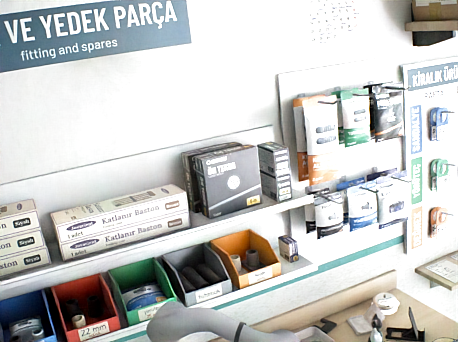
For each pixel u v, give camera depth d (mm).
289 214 1552
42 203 1232
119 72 1260
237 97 1409
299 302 1653
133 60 1268
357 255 1717
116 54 1248
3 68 1144
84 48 1211
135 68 1275
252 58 1404
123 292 1336
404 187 1592
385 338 1538
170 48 1301
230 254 1479
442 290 1954
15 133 1186
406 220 1760
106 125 1274
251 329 938
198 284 1309
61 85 1208
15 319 1254
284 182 1338
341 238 1653
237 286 1334
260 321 1597
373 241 1717
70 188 1254
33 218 1091
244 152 1290
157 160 1335
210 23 1332
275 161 1314
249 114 1435
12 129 1181
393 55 1609
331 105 1416
